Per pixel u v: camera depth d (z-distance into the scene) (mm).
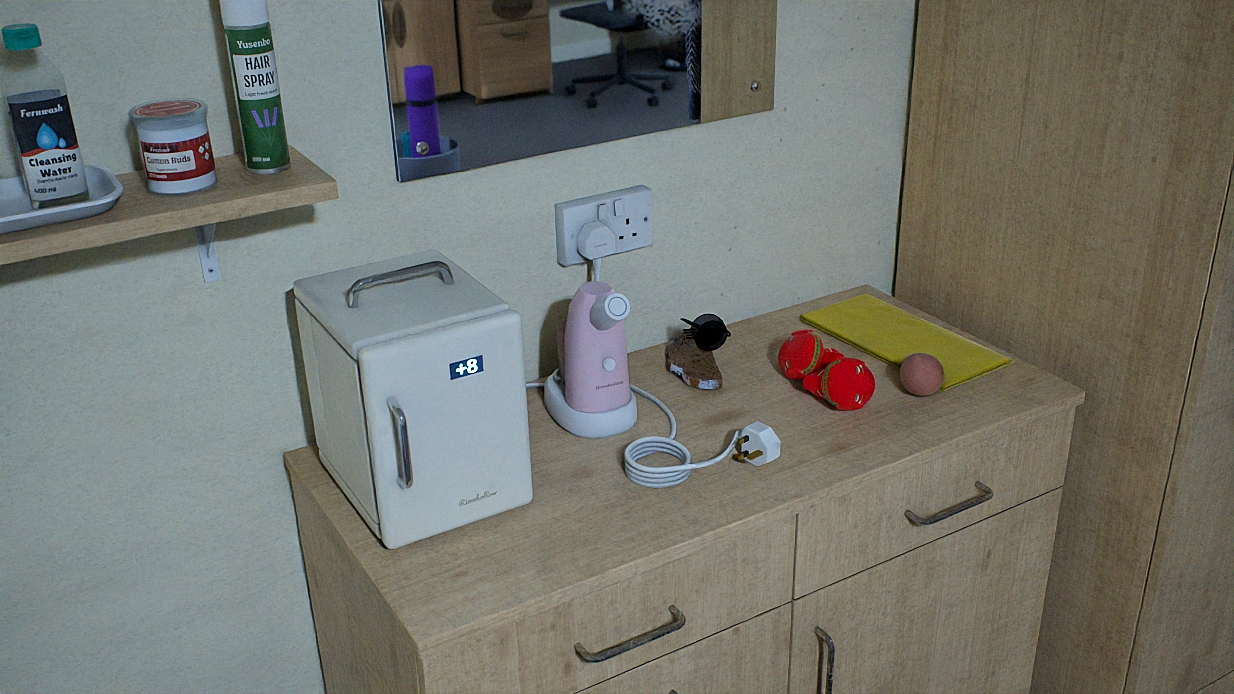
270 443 1626
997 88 1803
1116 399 1756
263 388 1591
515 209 1685
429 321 1349
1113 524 1818
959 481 1654
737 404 1702
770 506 1473
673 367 1775
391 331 1329
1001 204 1853
